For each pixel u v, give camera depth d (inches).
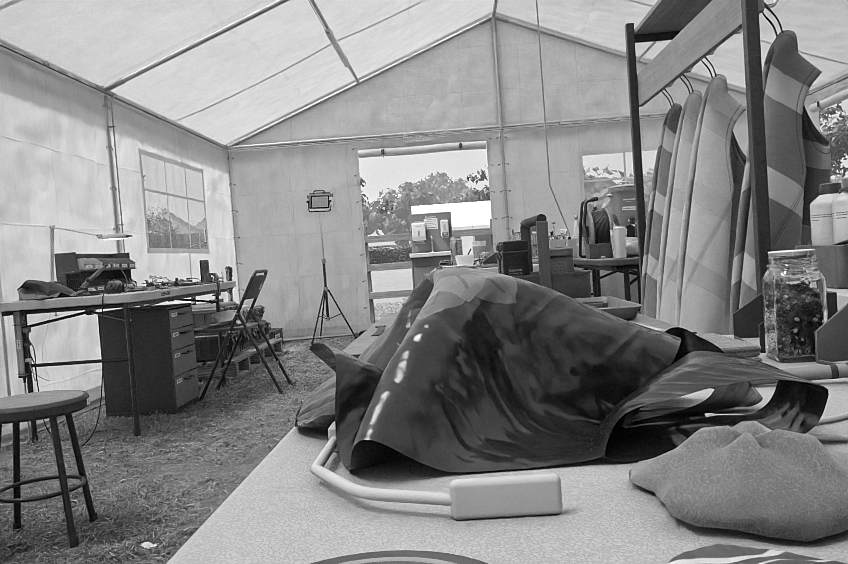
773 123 61.64
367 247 399.16
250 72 263.89
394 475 16.91
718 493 12.30
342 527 13.84
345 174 336.17
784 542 11.79
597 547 12.10
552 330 19.30
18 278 170.02
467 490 13.67
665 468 13.77
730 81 326.98
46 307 152.47
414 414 16.82
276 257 338.83
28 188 176.54
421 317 18.73
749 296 61.63
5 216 166.94
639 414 20.78
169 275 259.29
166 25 202.76
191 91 256.49
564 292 57.01
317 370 234.49
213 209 312.10
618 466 16.38
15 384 166.11
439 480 16.29
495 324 19.37
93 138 210.68
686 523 12.85
